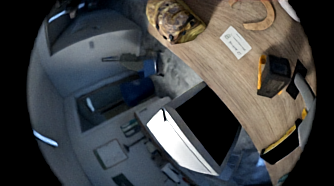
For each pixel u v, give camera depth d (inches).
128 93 68.49
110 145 46.72
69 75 41.01
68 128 34.68
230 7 5.66
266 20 3.25
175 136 16.00
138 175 40.66
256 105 7.67
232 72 9.09
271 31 3.56
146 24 60.46
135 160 47.52
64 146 19.24
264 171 19.29
